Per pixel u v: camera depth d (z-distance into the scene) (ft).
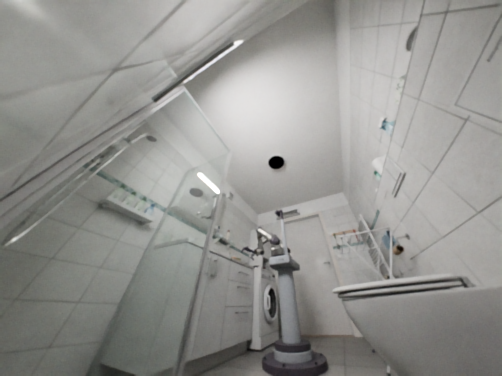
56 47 0.250
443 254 2.080
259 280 6.120
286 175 9.229
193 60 1.444
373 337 1.523
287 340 3.633
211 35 0.947
